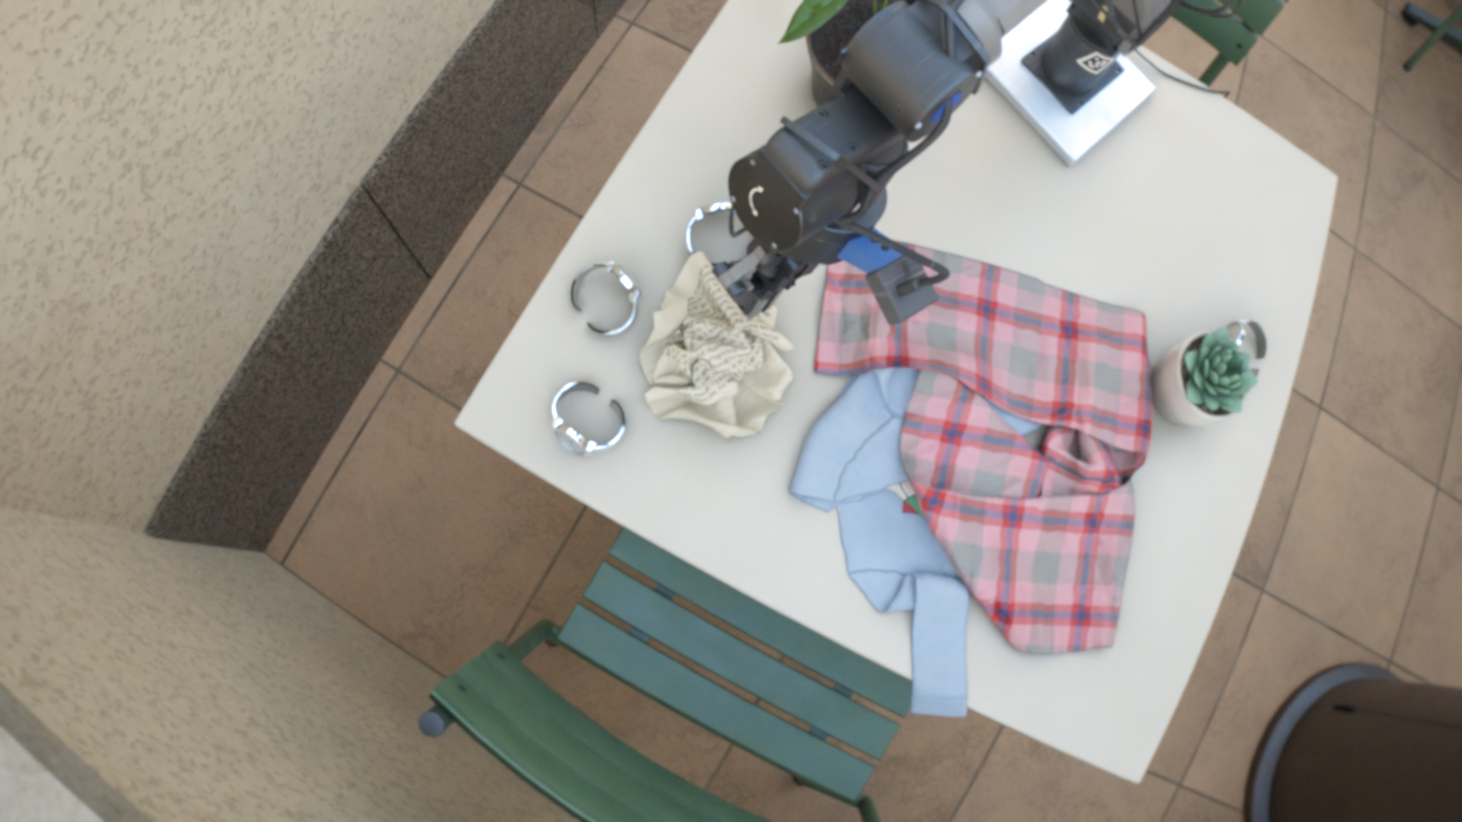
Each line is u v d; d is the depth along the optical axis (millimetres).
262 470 1310
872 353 774
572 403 780
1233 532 751
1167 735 1371
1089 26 778
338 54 1014
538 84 1595
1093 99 863
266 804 594
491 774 1030
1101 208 845
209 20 776
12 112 593
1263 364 801
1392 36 1847
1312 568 1458
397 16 1089
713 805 755
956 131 865
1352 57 1816
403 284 1491
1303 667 1400
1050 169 855
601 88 1714
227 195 946
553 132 1686
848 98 502
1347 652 1405
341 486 1485
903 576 739
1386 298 1628
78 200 719
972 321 801
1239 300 820
